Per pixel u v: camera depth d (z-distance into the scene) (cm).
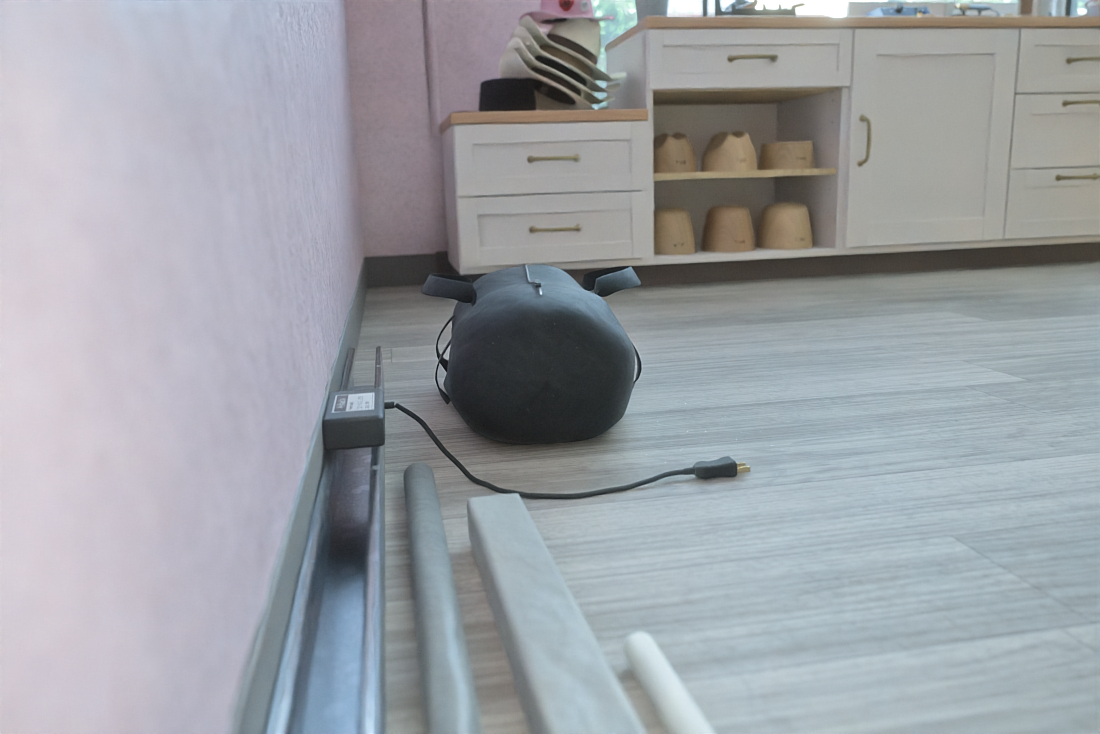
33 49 19.2
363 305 219.3
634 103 244.3
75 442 20.0
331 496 78.8
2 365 16.7
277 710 40.3
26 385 17.7
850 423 105.8
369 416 80.1
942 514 76.9
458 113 222.7
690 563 68.8
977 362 136.9
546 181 230.8
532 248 233.8
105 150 23.4
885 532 73.4
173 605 27.0
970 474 86.7
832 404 114.9
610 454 97.0
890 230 252.4
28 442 17.6
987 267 268.5
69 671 18.8
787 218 254.6
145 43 28.6
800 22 234.5
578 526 77.0
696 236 287.7
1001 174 255.4
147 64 28.7
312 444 70.7
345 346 126.2
